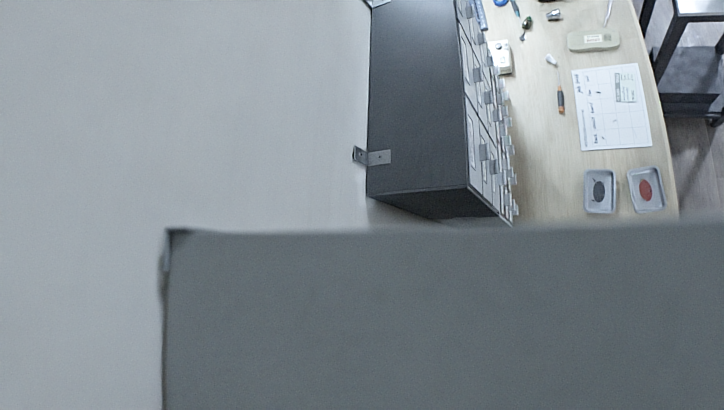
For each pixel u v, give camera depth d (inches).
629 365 3.29
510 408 3.95
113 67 8.49
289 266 6.47
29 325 6.31
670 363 3.04
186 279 8.44
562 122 33.29
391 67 21.23
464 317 4.56
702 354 2.86
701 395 2.77
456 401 4.36
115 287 8.36
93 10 7.84
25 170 6.52
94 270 7.90
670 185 26.45
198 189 11.09
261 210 13.59
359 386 5.22
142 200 9.31
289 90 15.39
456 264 4.76
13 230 6.23
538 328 3.99
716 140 47.08
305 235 6.38
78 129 7.68
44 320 6.63
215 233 8.00
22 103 6.44
